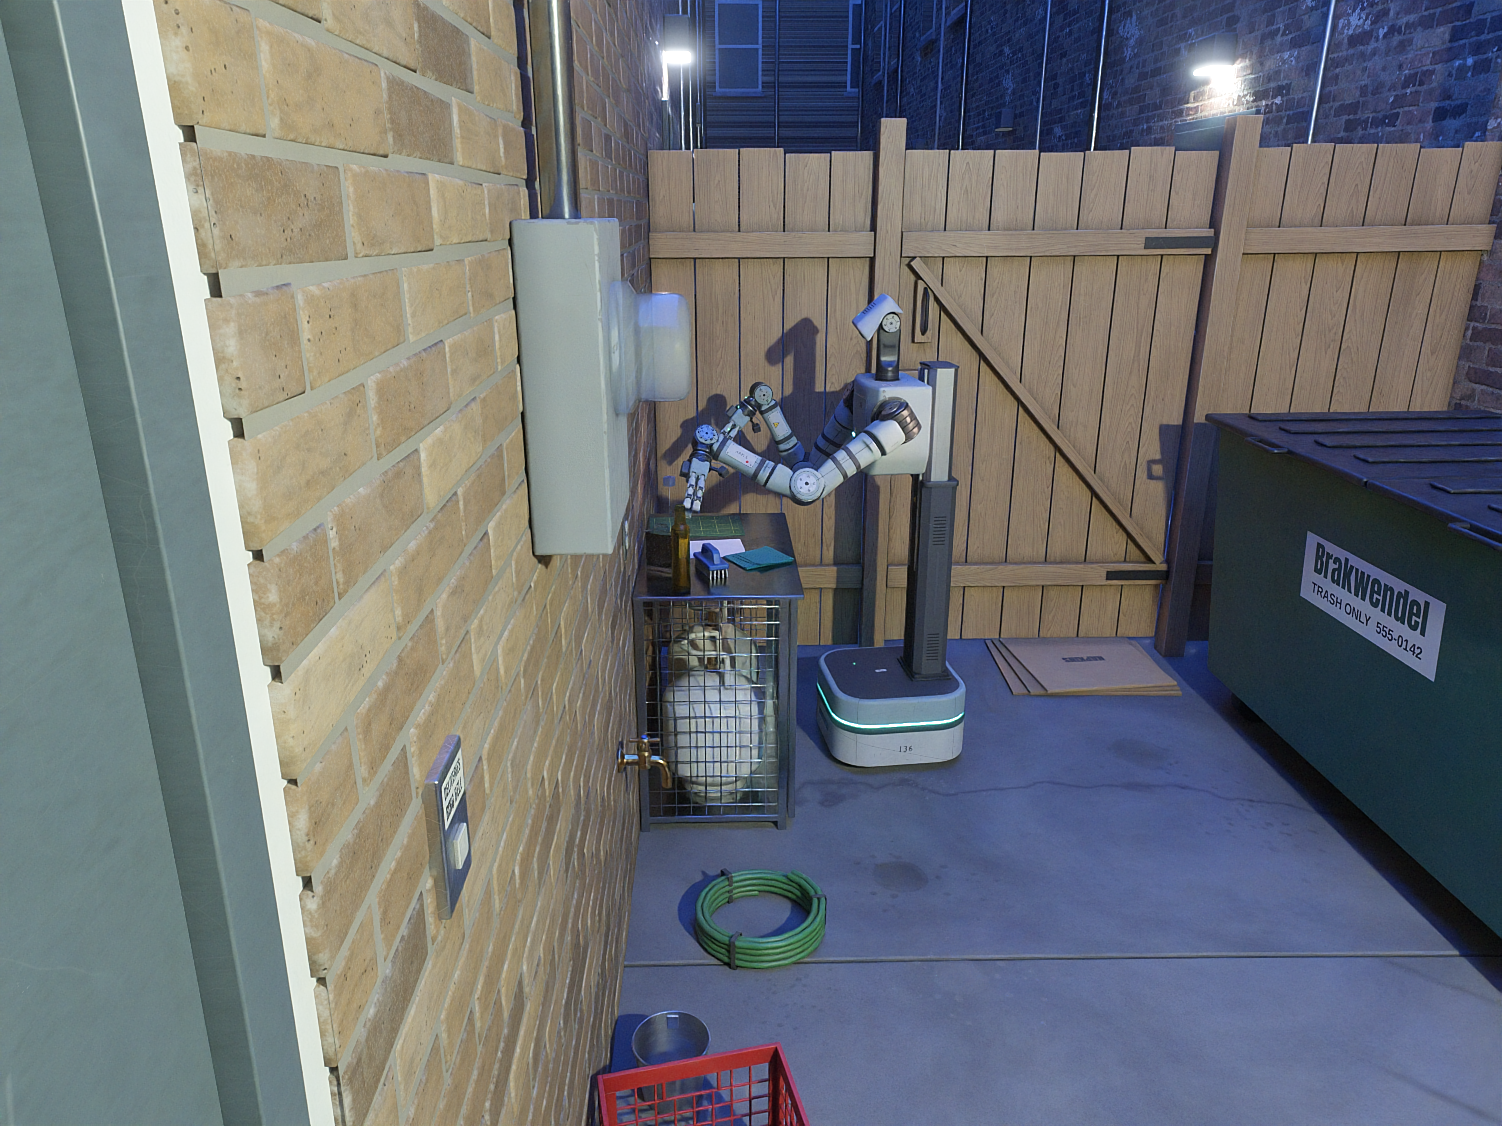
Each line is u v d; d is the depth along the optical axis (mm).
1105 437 4027
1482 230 3791
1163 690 3923
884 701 3280
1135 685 3917
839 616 4229
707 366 3901
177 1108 490
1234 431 3386
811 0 20544
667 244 3724
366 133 714
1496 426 3277
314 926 621
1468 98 4187
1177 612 4187
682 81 6506
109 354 421
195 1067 506
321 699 622
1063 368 3952
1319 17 5191
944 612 3361
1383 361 3966
